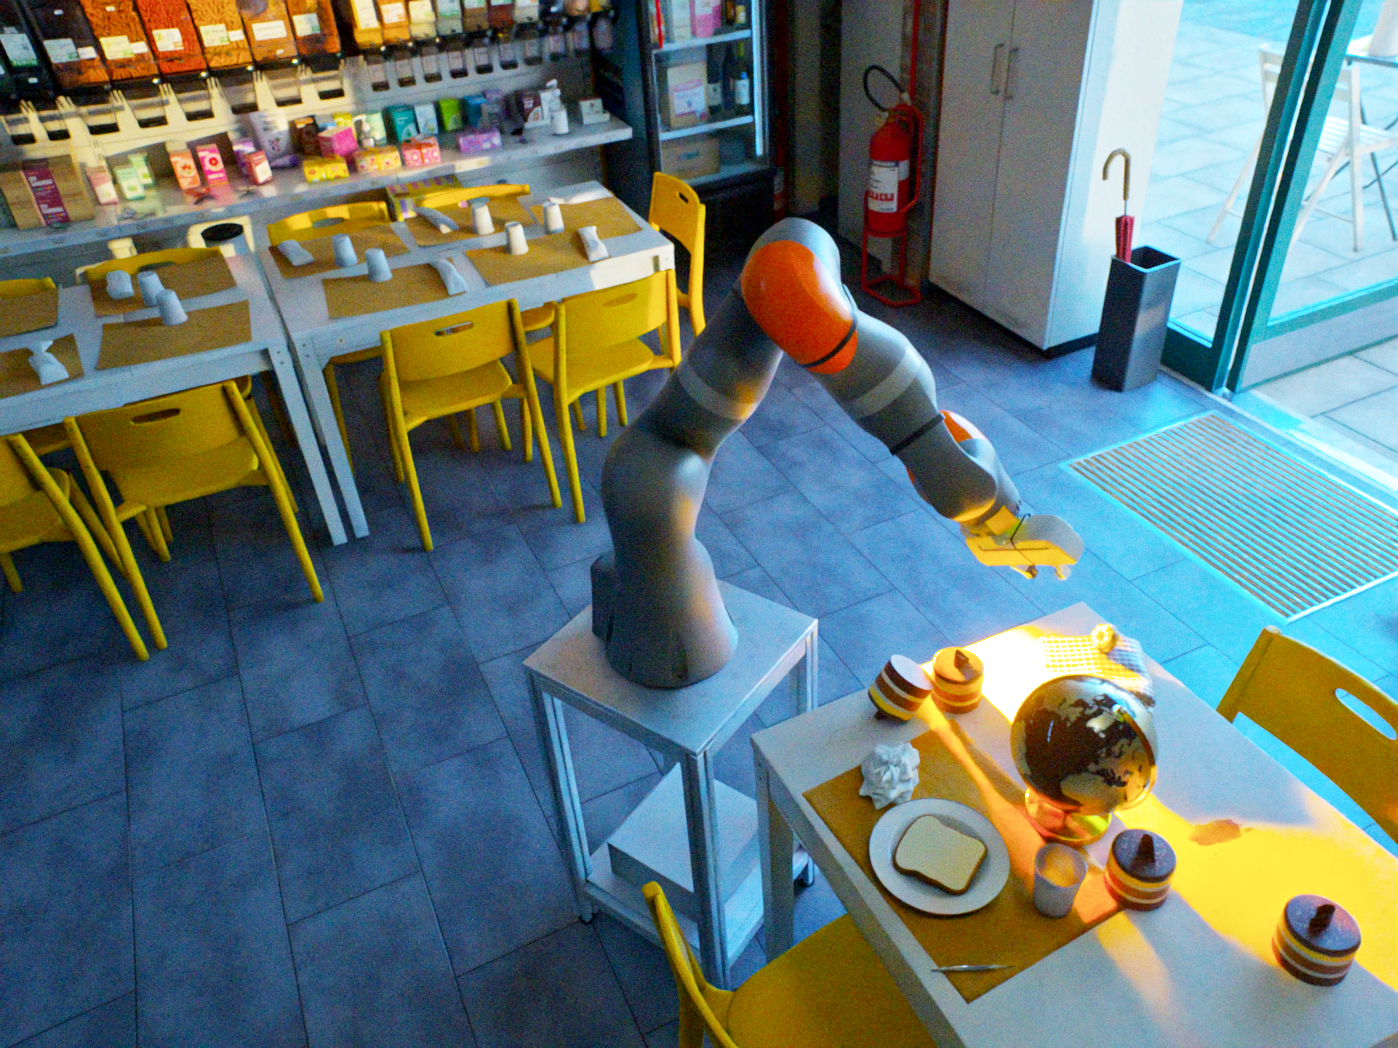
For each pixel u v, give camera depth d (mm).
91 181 4163
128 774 2855
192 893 2553
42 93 3775
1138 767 1514
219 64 4030
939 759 1786
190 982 2375
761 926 2402
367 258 3404
